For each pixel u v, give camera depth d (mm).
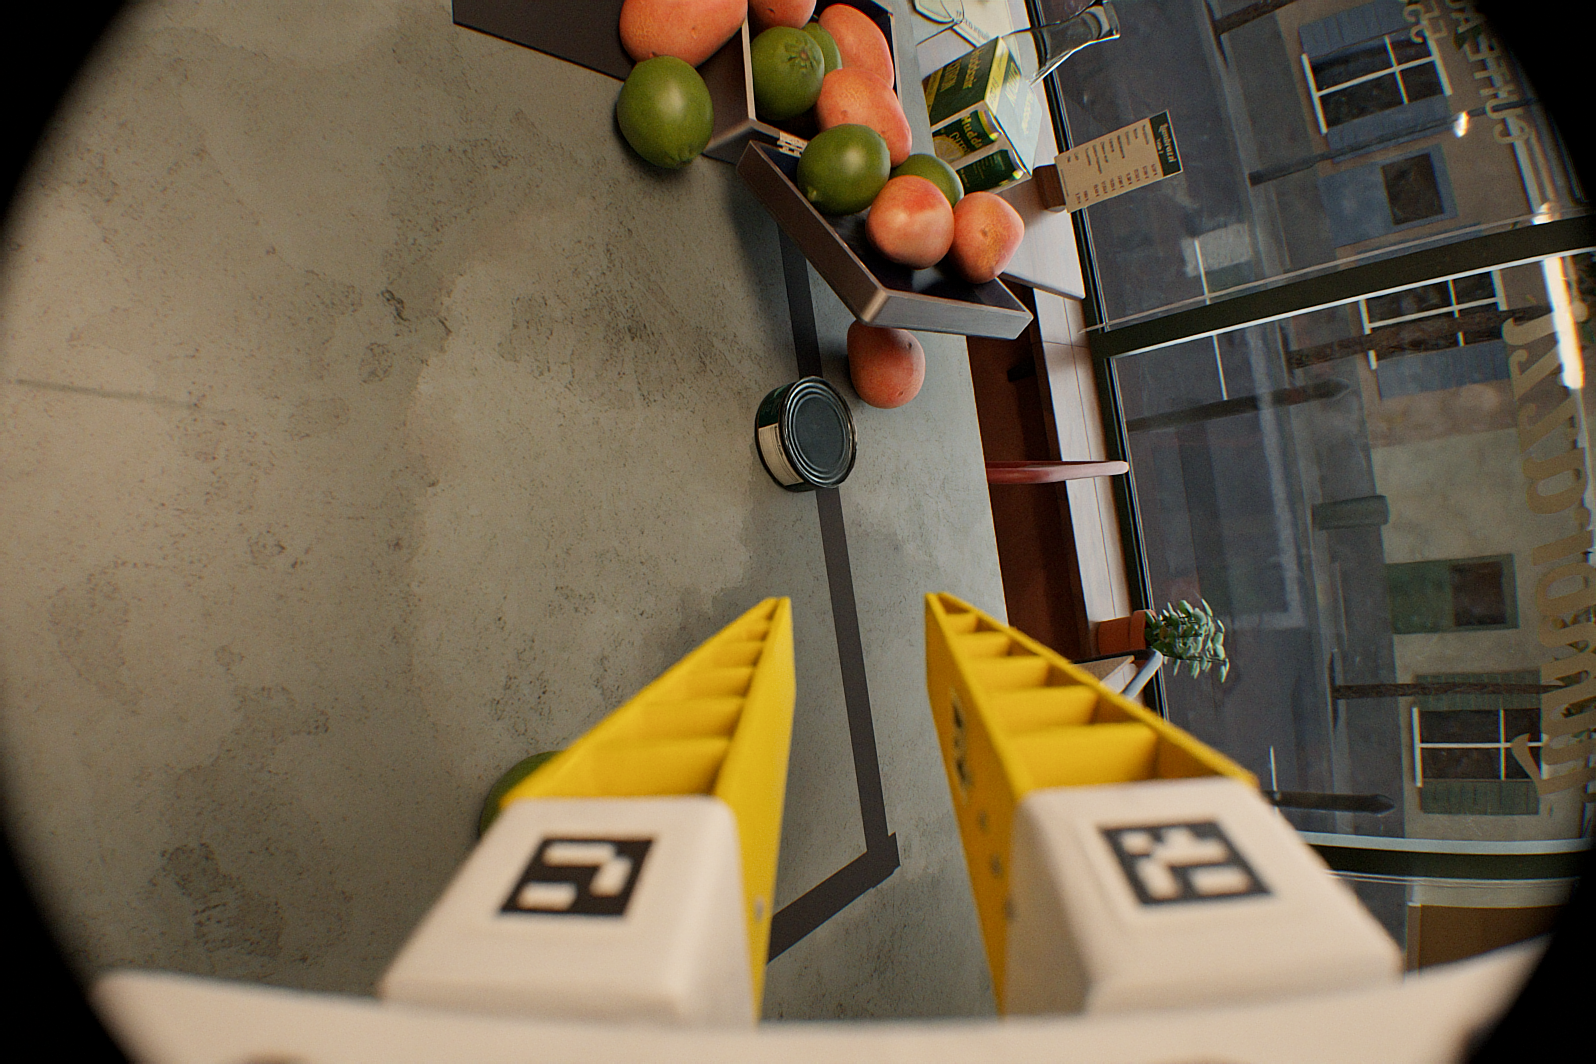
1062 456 1546
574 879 57
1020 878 64
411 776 351
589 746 80
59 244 259
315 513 333
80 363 266
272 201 328
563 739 414
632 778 80
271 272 326
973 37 1198
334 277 348
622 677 447
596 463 450
